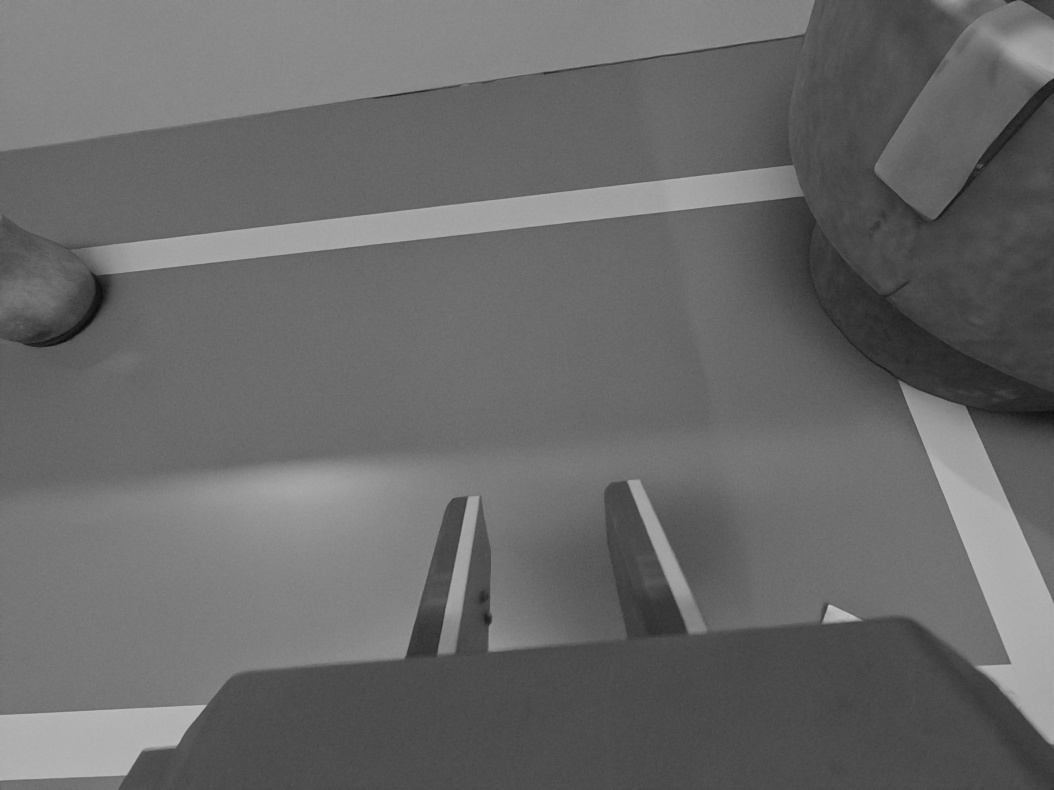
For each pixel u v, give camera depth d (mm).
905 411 315
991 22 149
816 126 231
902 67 176
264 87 470
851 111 204
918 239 199
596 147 429
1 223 351
